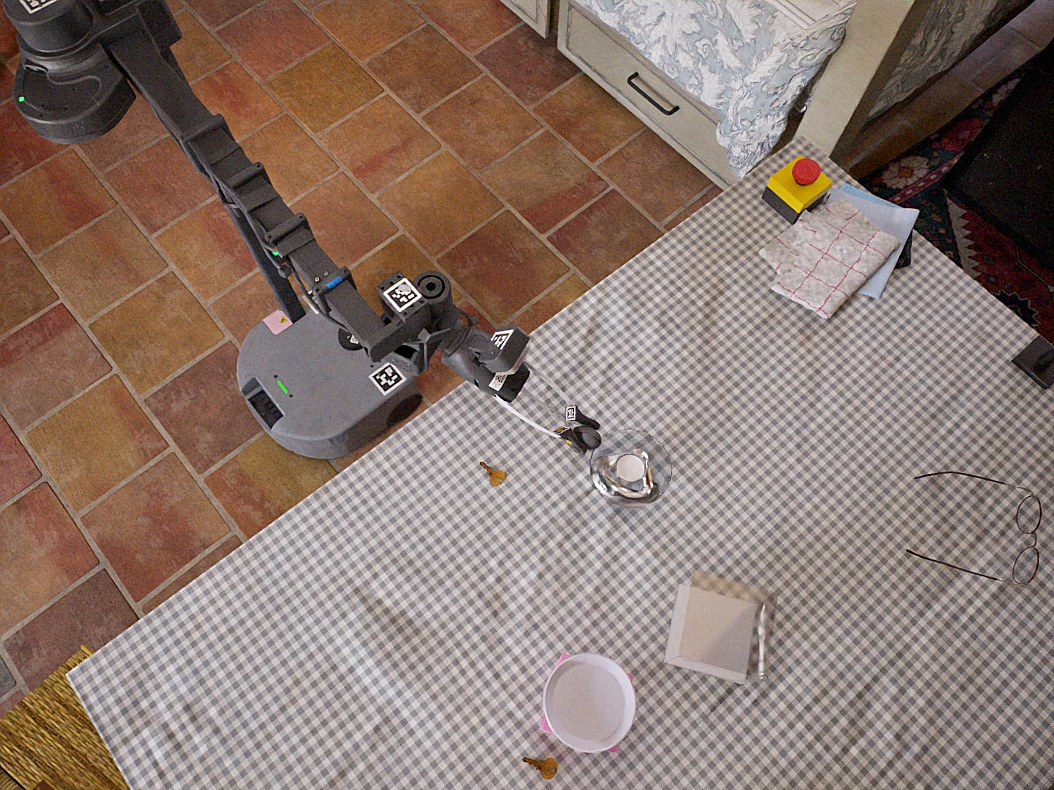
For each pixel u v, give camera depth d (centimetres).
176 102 96.6
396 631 100.7
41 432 187.0
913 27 138.7
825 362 115.5
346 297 87.2
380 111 224.5
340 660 99.3
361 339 85.6
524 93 227.3
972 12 157.4
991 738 96.2
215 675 98.6
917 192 213.7
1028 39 236.2
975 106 225.2
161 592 173.0
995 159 193.7
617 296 119.5
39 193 213.1
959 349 116.4
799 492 107.9
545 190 214.3
